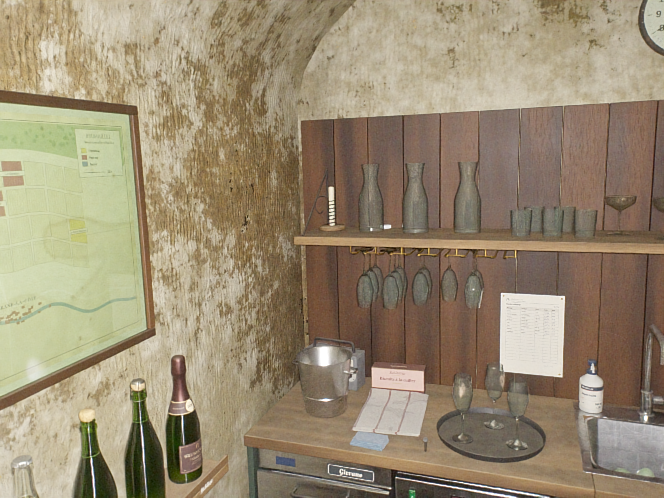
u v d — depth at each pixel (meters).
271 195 2.126
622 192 1.966
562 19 1.968
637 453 1.944
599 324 2.058
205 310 1.716
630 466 1.956
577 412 2.014
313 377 1.985
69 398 1.220
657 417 1.967
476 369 2.247
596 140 1.968
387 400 2.138
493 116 2.065
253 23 1.775
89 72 1.248
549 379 2.145
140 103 1.411
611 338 2.051
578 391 2.118
